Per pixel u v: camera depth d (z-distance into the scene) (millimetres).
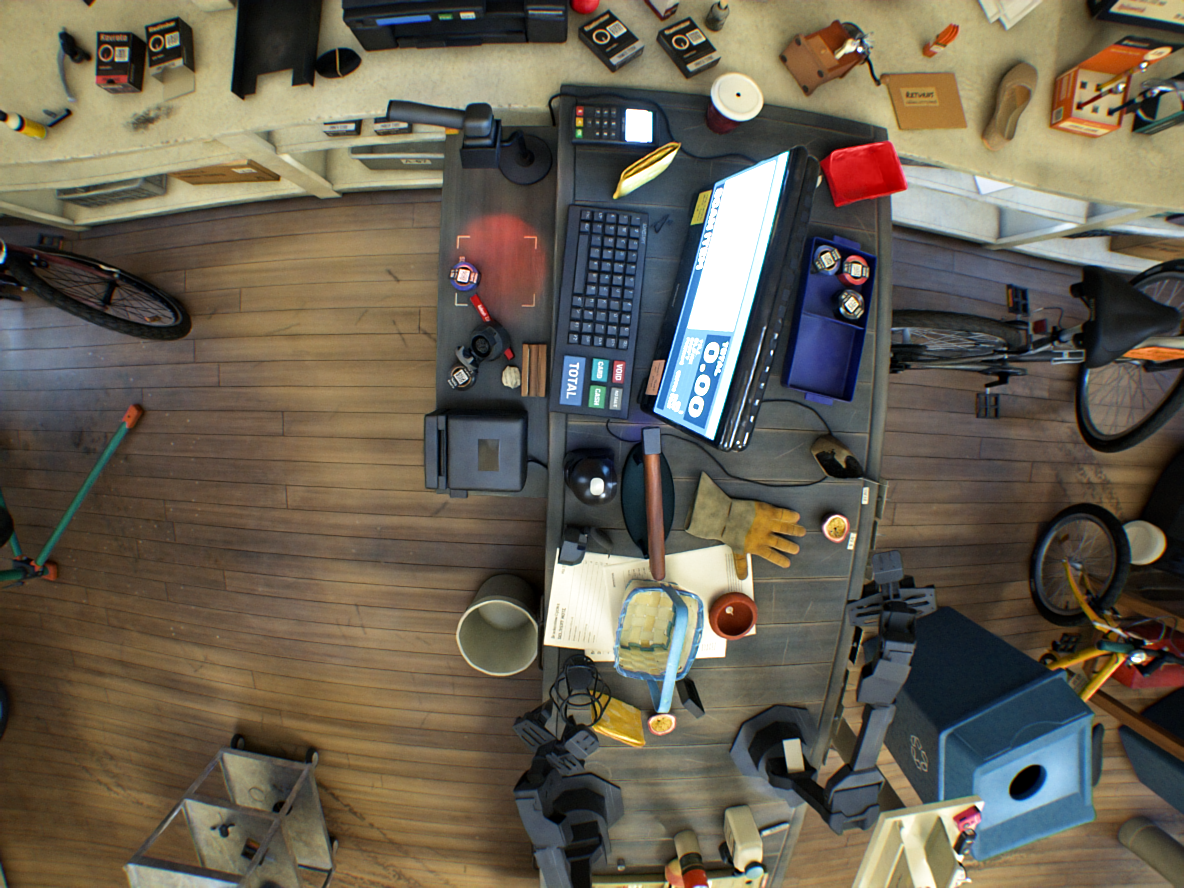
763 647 1199
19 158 1062
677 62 1037
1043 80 1036
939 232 1855
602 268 1044
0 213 1613
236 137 1174
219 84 1046
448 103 1070
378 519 2060
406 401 1990
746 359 745
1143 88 1036
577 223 1037
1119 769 2327
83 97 1041
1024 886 2459
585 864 1063
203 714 2222
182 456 2024
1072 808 1373
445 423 1110
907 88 1044
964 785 1385
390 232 1891
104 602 2134
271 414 1995
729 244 850
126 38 978
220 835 1801
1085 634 2178
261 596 2115
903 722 1802
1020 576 2117
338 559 2087
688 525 1143
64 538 2085
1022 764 1356
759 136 1022
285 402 1988
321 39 1035
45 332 1928
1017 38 1020
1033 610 2148
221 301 1923
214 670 2179
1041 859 2426
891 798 1228
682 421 889
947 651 1838
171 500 2052
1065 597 2141
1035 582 2024
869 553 1198
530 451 1248
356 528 2066
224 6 1000
